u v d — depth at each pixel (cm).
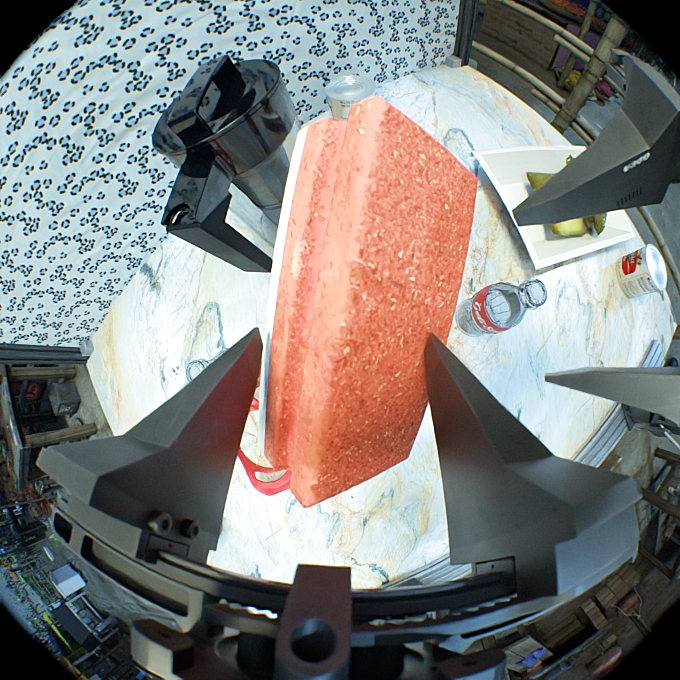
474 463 6.0
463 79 35.3
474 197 9.7
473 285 34.2
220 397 7.2
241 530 37.6
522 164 30.7
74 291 32.8
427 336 10.4
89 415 144.6
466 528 5.9
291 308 9.4
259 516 37.2
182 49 14.2
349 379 8.3
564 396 31.0
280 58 23.6
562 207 5.6
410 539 33.4
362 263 7.1
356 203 6.6
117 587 144.6
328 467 9.2
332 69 29.8
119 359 43.3
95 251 31.4
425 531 33.2
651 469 78.5
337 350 7.7
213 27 13.3
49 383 160.7
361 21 20.8
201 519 6.2
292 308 9.4
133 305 43.2
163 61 14.2
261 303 38.6
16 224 14.0
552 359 31.7
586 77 31.0
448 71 35.9
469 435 6.3
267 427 11.4
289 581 35.8
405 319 9.1
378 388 9.5
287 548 36.2
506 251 33.5
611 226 28.3
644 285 23.1
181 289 41.2
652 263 20.7
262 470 36.1
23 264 19.1
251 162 17.7
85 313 38.8
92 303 38.9
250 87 13.6
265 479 37.3
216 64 11.7
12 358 23.2
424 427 34.3
